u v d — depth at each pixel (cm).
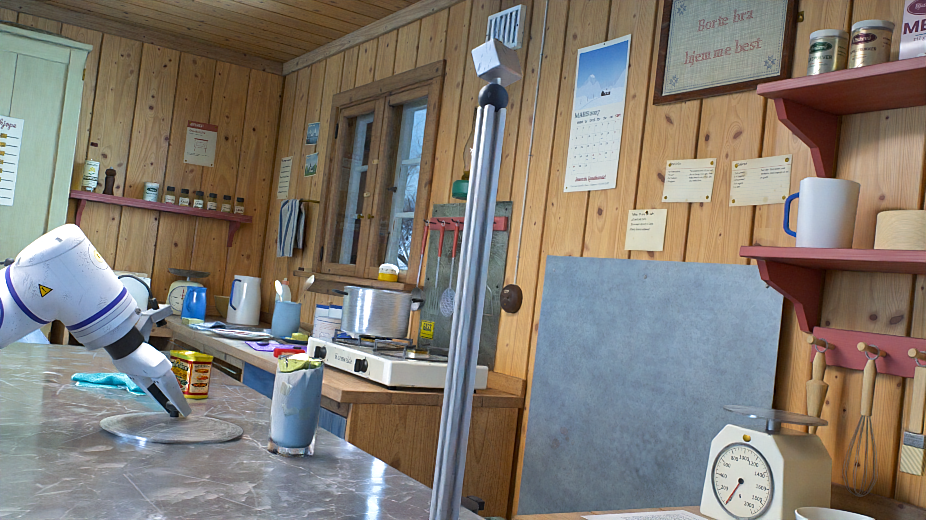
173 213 414.8
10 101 334.1
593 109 227.8
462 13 293.4
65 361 198.6
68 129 344.8
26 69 336.6
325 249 370.8
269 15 358.8
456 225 271.4
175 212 406.2
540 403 227.8
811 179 147.9
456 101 289.9
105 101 396.6
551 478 220.4
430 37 311.1
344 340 265.7
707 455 178.7
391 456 216.9
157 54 408.1
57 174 343.3
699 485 179.6
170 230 414.4
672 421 187.9
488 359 255.2
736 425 145.4
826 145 163.4
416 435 220.6
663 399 190.9
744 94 185.3
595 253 220.6
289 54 420.5
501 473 235.4
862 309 156.4
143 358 127.2
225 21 375.6
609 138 220.9
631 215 210.4
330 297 360.4
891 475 148.4
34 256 118.4
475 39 284.0
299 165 410.2
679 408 186.7
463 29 291.5
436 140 297.9
